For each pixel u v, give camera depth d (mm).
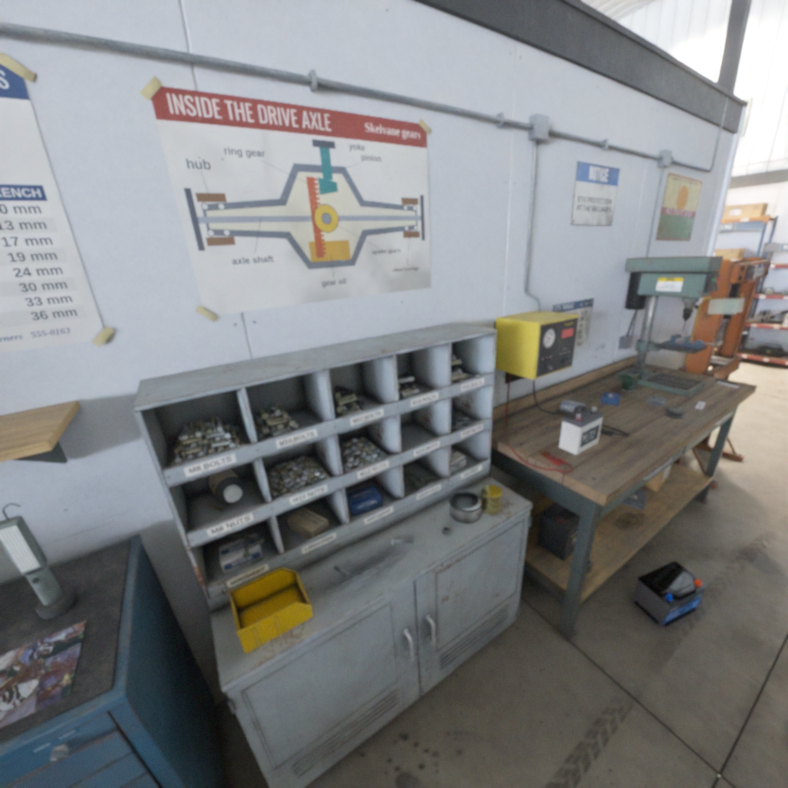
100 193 838
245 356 1137
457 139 1322
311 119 1038
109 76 785
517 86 1397
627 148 1854
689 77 1997
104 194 843
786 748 1188
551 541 1820
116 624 772
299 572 1129
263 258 1079
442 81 1223
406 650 1205
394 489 1334
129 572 917
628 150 1864
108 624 773
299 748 1050
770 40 4419
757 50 4545
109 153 825
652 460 1428
